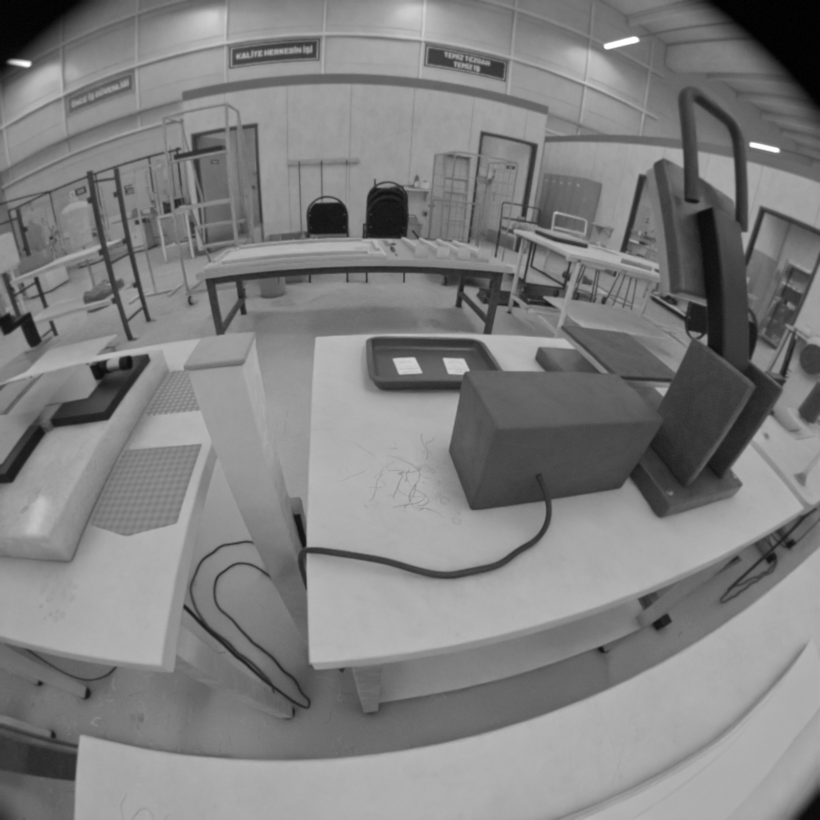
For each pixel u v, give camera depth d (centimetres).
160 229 443.6
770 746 14.0
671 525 37.0
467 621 28.9
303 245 228.1
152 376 54.6
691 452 36.3
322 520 36.4
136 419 49.1
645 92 519.5
